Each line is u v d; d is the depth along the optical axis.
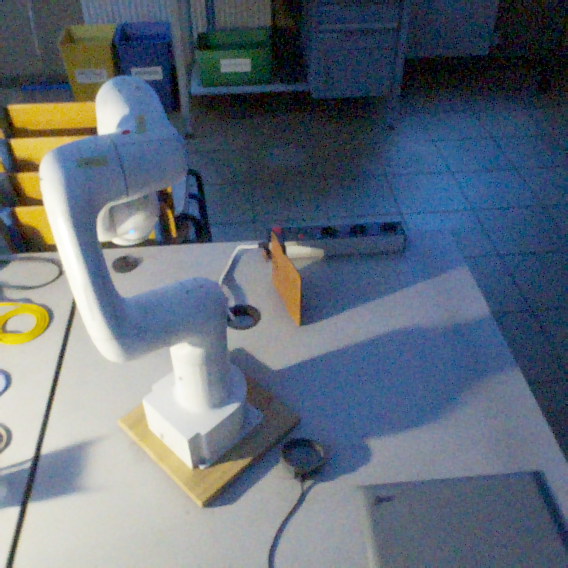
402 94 3.662
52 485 0.884
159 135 0.705
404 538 0.821
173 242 1.402
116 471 0.901
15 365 1.059
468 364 1.059
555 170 2.984
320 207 2.741
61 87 3.517
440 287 1.213
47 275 1.244
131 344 0.729
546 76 3.583
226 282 1.226
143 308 0.739
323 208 2.735
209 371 0.825
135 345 0.731
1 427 0.955
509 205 2.751
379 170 2.987
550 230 2.604
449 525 0.835
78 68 3.239
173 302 0.749
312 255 1.282
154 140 0.700
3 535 0.827
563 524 0.836
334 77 3.110
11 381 1.032
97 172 0.675
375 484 0.882
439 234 1.348
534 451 0.926
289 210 2.723
